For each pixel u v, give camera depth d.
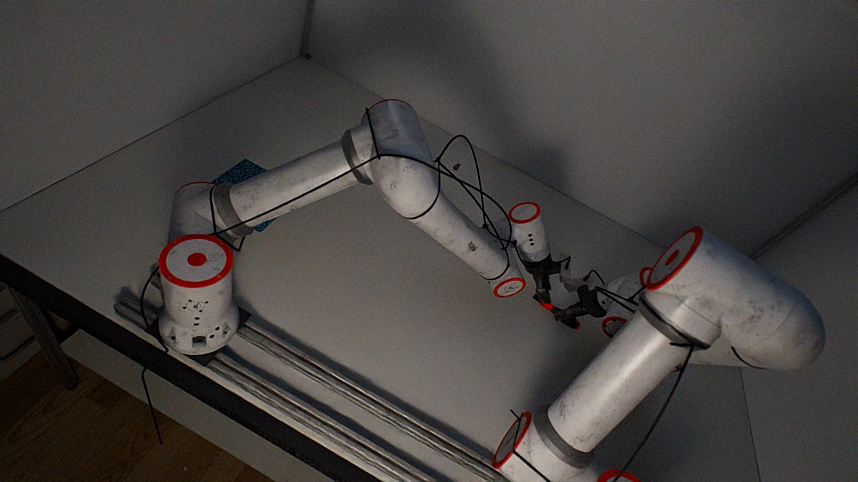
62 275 0.934
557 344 1.239
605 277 1.501
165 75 1.219
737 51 1.285
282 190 0.845
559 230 1.594
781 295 0.588
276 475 1.312
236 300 1.022
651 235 1.727
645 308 0.660
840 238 1.309
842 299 1.199
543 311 1.306
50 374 1.495
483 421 1.018
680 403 1.239
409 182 0.752
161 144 1.264
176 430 1.503
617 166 1.617
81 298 0.916
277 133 1.455
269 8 1.486
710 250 0.607
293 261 1.143
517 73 1.556
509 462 0.754
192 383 0.879
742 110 1.367
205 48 1.307
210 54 1.339
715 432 1.210
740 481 1.131
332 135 1.541
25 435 1.369
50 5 0.865
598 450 1.062
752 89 1.326
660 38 1.337
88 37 0.967
